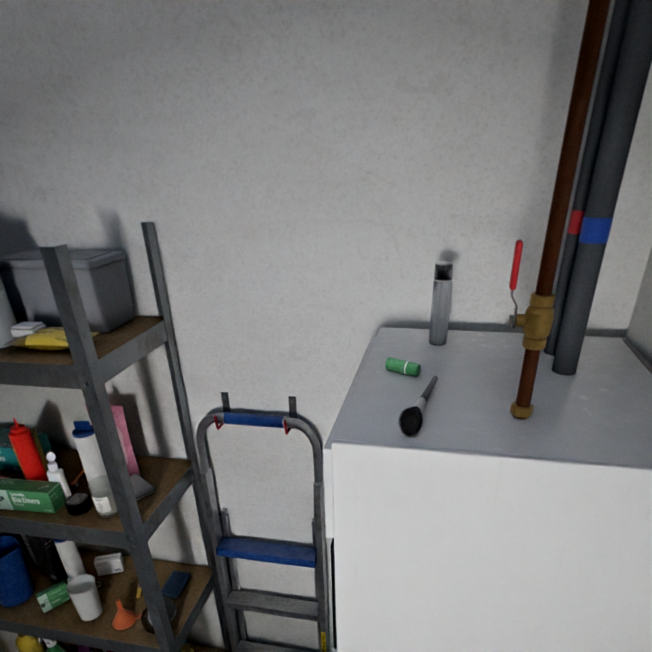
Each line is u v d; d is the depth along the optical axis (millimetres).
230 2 932
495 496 664
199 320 1275
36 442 1386
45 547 1595
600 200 714
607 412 731
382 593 798
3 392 1531
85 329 967
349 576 793
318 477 1379
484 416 729
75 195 1175
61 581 1584
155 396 1423
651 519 633
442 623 804
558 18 853
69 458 1524
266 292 1202
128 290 1217
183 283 1232
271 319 1234
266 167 1061
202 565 1726
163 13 961
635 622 723
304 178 1057
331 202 1071
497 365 895
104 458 1102
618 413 728
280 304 1210
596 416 721
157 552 1760
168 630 1410
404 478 679
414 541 731
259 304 1221
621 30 689
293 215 1100
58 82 1060
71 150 1125
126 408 1465
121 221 1184
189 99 1026
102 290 1122
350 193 1054
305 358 1269
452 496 678
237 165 1071
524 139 946
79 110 1079
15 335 1070
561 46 870
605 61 716
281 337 1253
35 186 1184
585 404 755
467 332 1056
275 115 1009
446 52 905
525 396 701
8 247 1279
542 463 625
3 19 1022
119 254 1162
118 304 1185
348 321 1198
